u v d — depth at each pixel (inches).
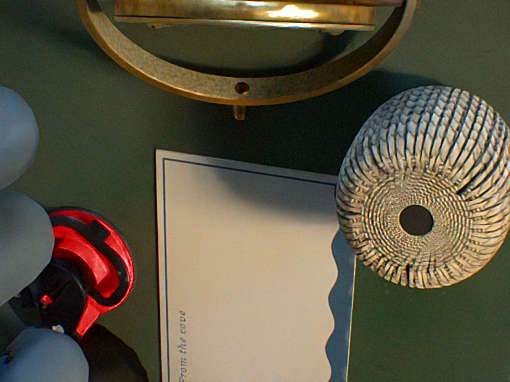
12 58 21.63
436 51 18.79
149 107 21.09
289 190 20.79
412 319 21.18
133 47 18.82
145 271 22.75
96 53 20.97
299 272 21.48
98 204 22.43
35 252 10.15
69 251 21.88
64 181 22.46
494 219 16.72
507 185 16.96
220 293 22.30
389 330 21.45
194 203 21.59
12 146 9.11
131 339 23.65
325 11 15.69
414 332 21.29
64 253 21.78
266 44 19.77
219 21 15.38
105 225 22.29
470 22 18.38
